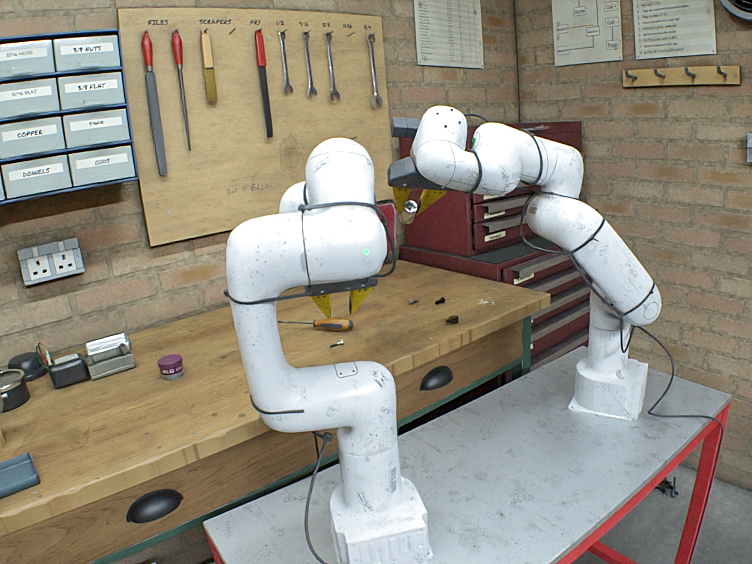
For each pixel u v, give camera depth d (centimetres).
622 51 174.7
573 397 105.8
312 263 53.6
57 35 94.6
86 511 74.6
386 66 169.6
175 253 137.3
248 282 53.4
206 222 138.0
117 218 125.7
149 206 127.3
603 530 74.1
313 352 113.6
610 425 95.3
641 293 82.7
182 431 84.8
